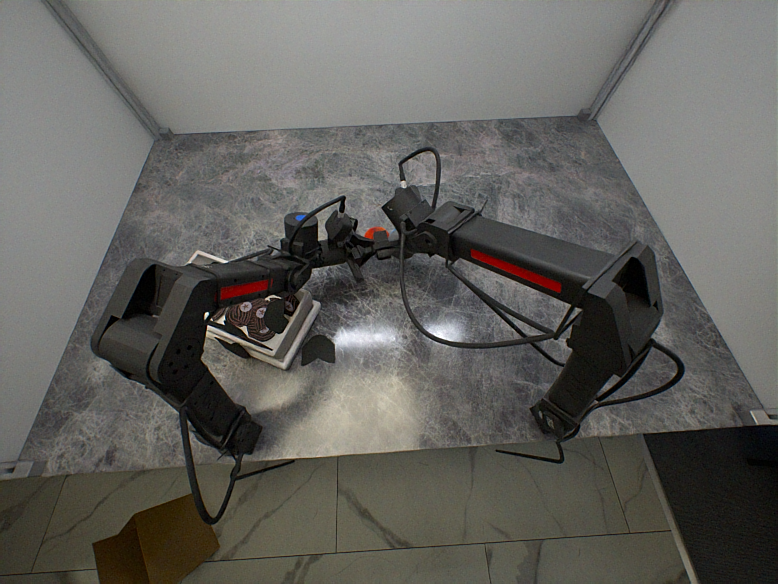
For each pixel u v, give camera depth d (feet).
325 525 4.027
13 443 1.914
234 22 2.489
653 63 2.685
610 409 2.045
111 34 2.510
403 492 4.187
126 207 2.874
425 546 3.923
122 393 2.110
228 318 2.297
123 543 3.349
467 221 1.361
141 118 3.084
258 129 3.358
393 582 3.766
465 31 2.648
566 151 3.185
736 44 2.072
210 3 2.373
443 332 2.296
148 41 2.569
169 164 3.133
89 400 2.090
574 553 3.881
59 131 2.306
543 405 1.723
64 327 2.259
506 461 4.348
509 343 1.214
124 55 2.649
